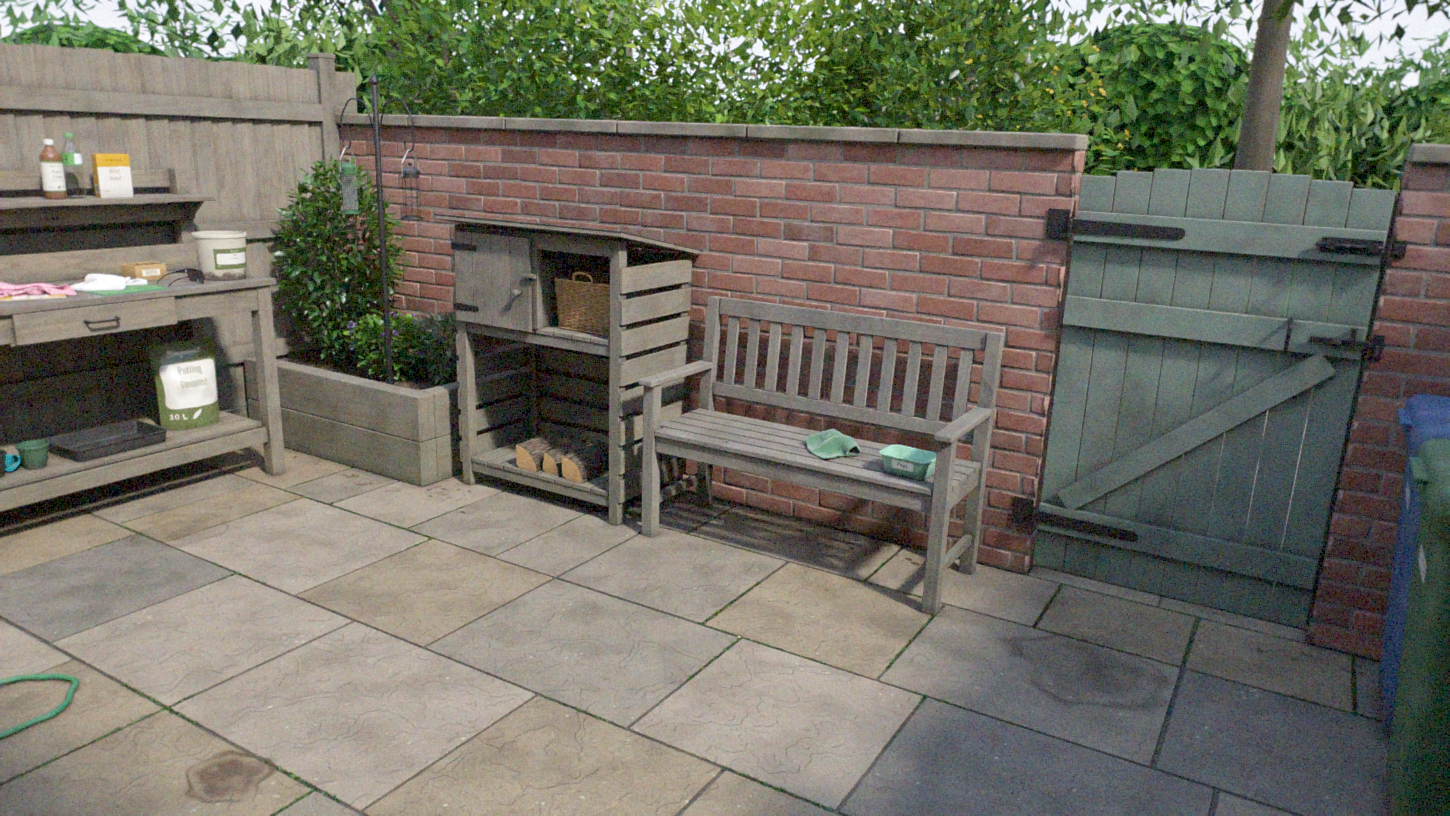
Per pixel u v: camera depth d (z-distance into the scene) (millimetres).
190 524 3768
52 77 3860
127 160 3960
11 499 3446
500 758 2430
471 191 4612
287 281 4637
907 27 3913
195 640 2926
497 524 3883
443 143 4643
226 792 2265
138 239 4221
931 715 2686
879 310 3690
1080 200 3243
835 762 2465
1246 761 2531
